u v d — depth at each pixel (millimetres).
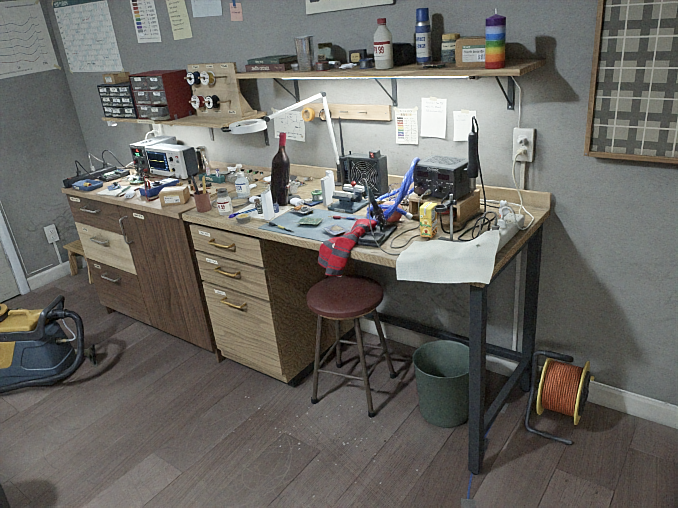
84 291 3538
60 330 2653
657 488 1760
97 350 2870
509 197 2008
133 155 2950
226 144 2877
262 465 2029
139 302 2871
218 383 2510
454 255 1642
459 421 2100
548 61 1769
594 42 1606
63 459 2155
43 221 3619
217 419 2286
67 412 2423
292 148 2603
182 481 1995
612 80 1626
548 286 2083
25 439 2285
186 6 2656
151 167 2883
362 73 1924
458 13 1883
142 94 2700
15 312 2541
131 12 2921
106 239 2817
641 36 1534
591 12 1640
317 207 2186
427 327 2455
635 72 1580
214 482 1977
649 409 2017
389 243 1797
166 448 2159
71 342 2970
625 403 2067
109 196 2629
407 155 2234
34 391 2590
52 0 3322
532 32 1763
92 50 3273
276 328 2245
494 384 2312
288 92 2403
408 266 1653
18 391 2603
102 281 3045
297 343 2375
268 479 1965
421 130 2142
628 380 2035
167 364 2690
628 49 1568
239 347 2449
